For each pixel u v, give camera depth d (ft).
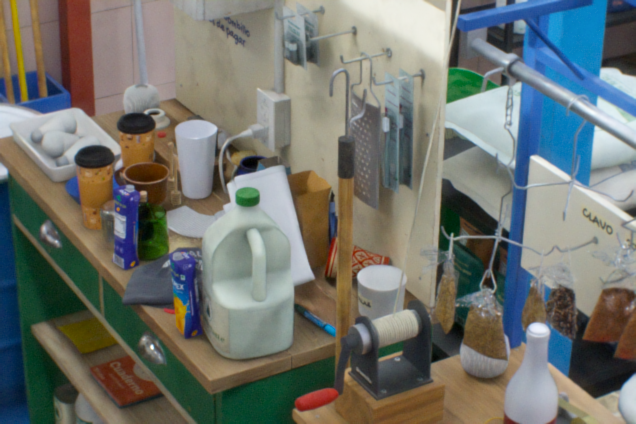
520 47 20.458
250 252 9.609
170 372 10.346
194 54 12.431
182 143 11.268
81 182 10.924
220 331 9.669
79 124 12.451
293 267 10.269
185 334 9.908
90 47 16.861
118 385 12.190
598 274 8.686
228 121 12.180
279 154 11.576
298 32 10.473
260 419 9.971
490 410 9.040
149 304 10.256
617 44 21.317
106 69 17.533
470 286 12.111
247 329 9.626
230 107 12.095
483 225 11.269
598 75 9.427
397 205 10.313
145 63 17.136
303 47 10.475
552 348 10.224
